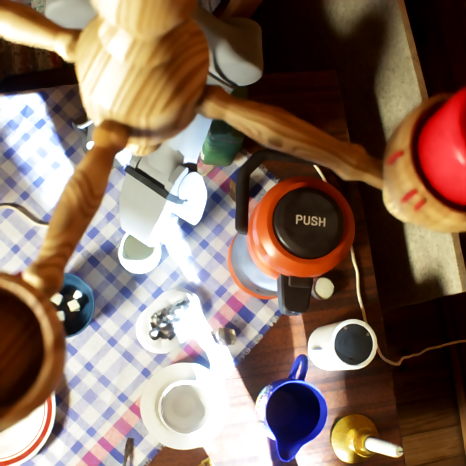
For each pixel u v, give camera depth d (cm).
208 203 109.1
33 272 39.8
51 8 61.7
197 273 106.4
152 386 100.0
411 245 116.5
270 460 101.6
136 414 100.3
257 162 90.5
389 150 39.8
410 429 180.1
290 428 101.9
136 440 99.4
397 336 185.4
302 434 98.4
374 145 125.9
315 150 44.5
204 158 107.4
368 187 129.3
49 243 40.6
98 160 42.1
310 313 107.6
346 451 102.6
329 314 108.0
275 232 80.1
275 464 101.6
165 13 32.3
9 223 103.8
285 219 79.6
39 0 139.9
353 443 97.8
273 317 106.5
